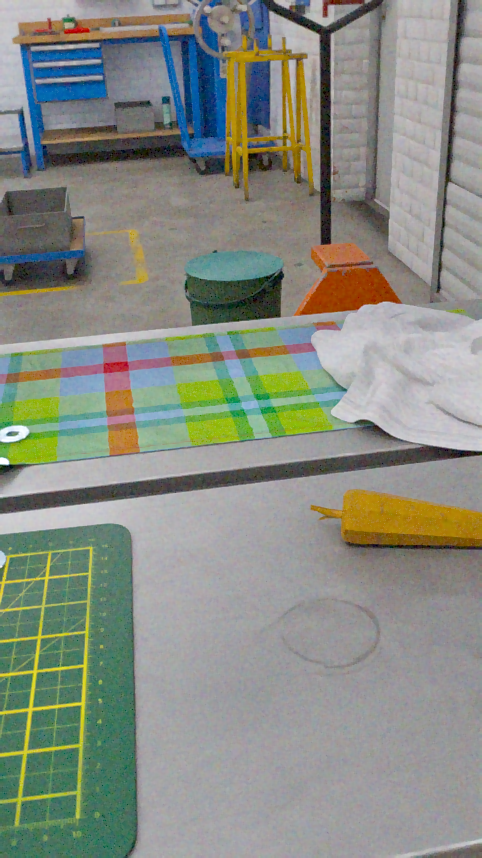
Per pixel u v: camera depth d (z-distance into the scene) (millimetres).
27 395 702
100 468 592
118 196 5038
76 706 391
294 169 5171
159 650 426
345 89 4387
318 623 439
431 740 368
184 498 552
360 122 4480
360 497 489
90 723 381
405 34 3270
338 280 2194
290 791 347
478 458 583
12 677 409
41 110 6240
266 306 2512
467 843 322
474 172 2677
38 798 346
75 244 3601
